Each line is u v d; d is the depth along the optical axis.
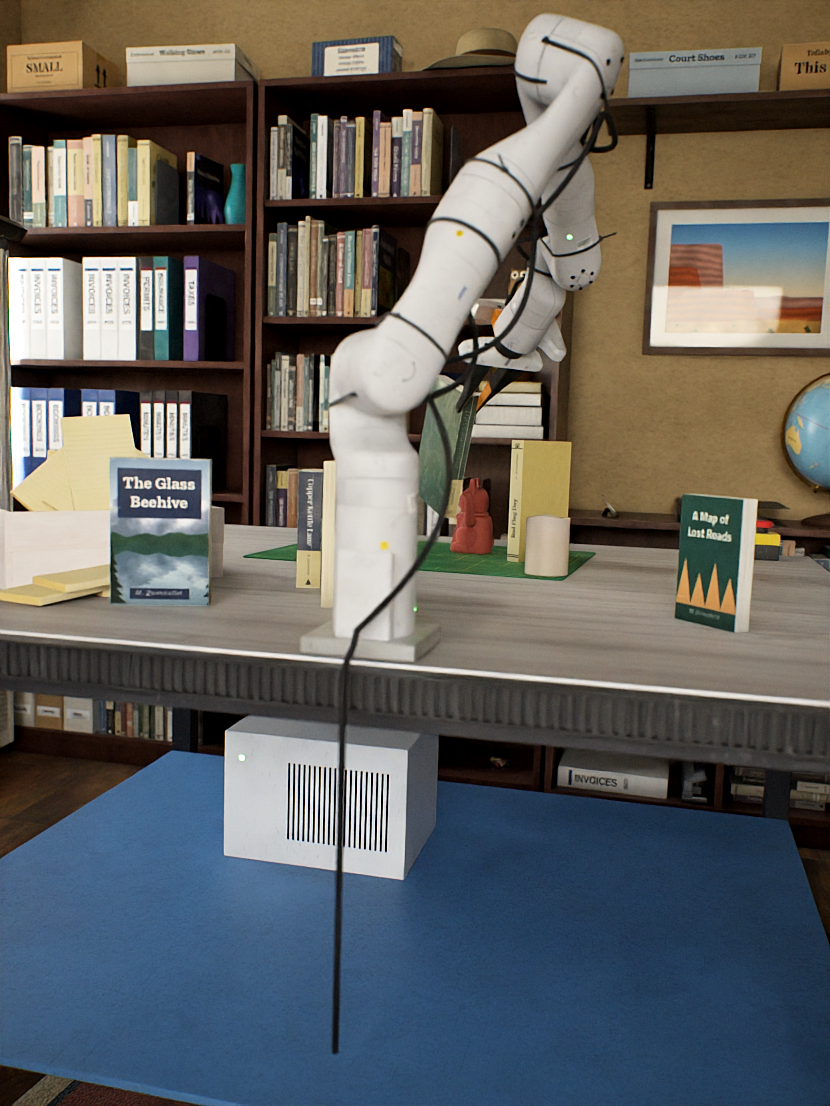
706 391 2.850
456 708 0.987
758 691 0.964
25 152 2.945
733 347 2.802
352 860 1.833
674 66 2.562
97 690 1.125
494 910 1.709
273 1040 1.326
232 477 3.195
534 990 1.466
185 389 3.200
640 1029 1.377
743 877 1.871
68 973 1.471
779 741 0.920
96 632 1.138
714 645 1.177
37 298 2.971
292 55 3.026
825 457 2.511
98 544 1.465
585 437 2.944
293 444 3.093
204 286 2.888
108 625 1.180
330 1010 1.398
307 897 1.735
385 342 1.016
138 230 2.862
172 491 1.305
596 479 2.950
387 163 2.690
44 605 1.295
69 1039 1.314
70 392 3.020
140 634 1.135
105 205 2.899
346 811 1.825
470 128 2.902
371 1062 1.286
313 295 2.786
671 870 1.891
